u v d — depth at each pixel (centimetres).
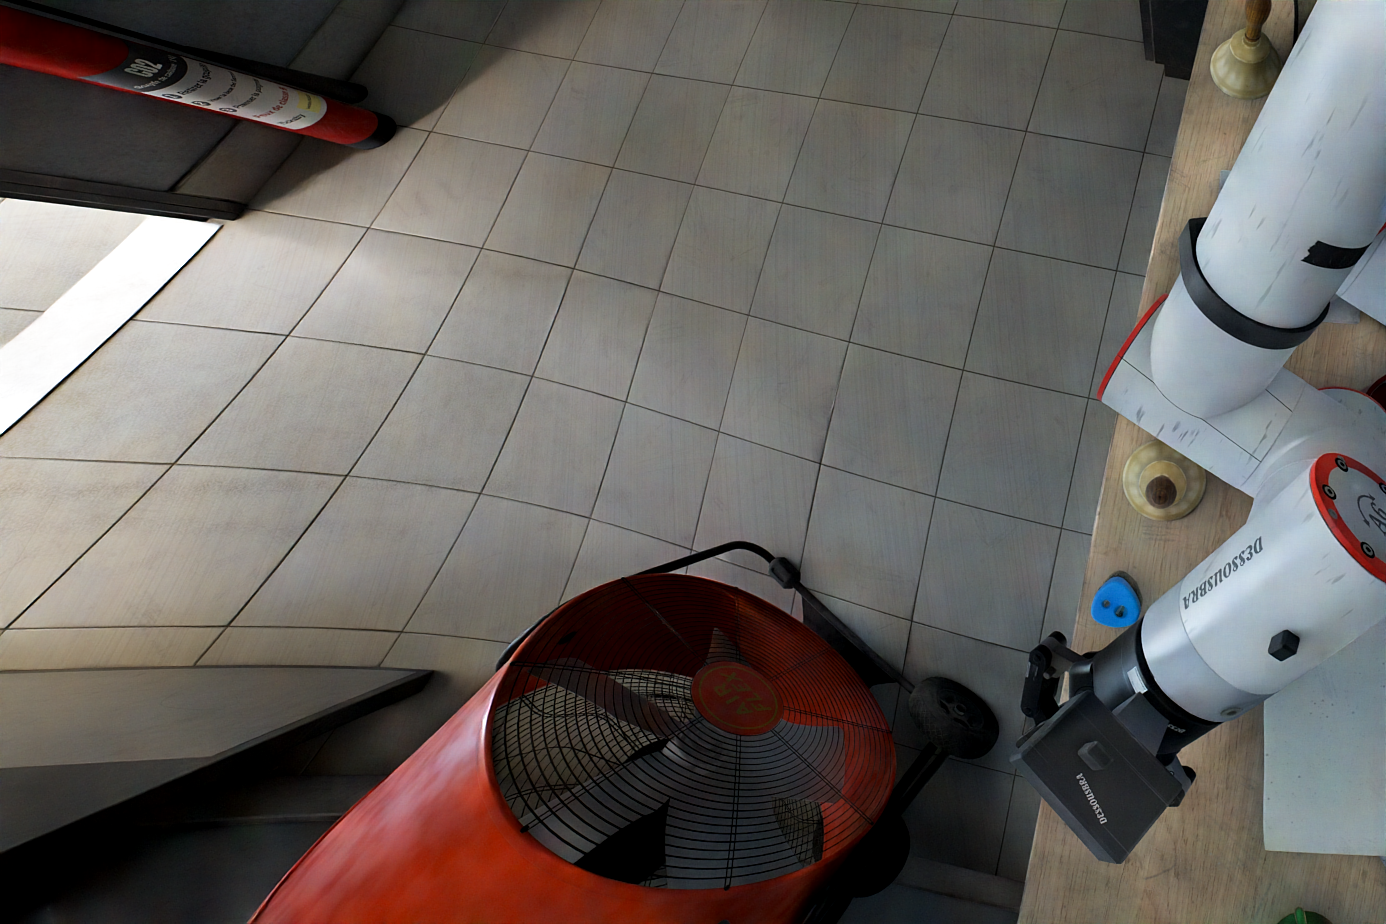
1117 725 29.6
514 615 139.6
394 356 152.5
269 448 147.0
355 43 169.6
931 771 117.3
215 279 156.0
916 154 170.2
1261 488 37.3
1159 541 67.3
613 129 169.2
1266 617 29.9
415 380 151.2
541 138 167.9
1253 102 78.4
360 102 168.5
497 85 171.3
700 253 162.1
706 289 160.0
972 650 143.5
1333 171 28.6
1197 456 41.0
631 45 175.6
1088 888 58.5
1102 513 67.7
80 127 144.8
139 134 149.3
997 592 147.0
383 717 134.8
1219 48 79.0
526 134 168.0
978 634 144.4
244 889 114.5
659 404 152.6
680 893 73.3
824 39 177.2
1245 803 61.1
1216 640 31.1
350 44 168.9
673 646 120.7
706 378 154.8
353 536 142.8
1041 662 38.8
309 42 163.6
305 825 124.0
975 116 173.0
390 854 72.0
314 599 139.9
